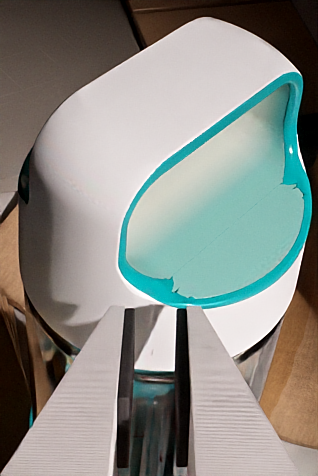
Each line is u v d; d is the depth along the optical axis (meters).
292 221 0.217
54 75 0.552
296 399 0.442
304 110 0.561
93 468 0.129
